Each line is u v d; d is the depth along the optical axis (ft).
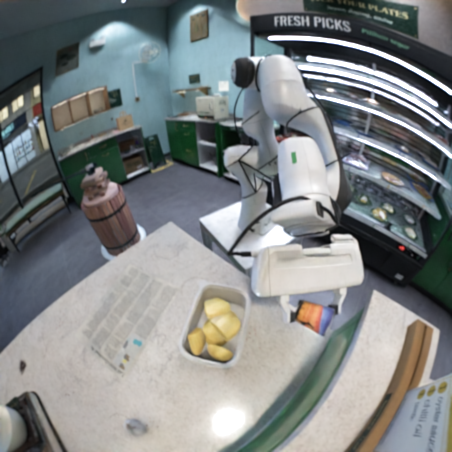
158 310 1.426
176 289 1.587
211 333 1.138
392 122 3.473
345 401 0.416
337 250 0.879
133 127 7.967
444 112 1.597
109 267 1.755
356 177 5.484
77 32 2.656
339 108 4.478
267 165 2.118
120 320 1.323
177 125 8.852
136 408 0.776
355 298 4.017
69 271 4.717
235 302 1.470
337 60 3.470
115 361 1.043
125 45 5.674
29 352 0.745
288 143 0.969
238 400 0.899
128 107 8.267
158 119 10.108
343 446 0.206
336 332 1.112
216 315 1.167
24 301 3.405
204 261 1.836
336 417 0.366
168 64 8.341
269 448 0.393
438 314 2.729
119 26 4.360
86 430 0.396
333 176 1.119
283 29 2.529
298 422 0.484
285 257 0.850
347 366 0.543
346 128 4.144
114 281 1.626
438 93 1.285
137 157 9.094
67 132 6.285
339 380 0.503
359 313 0.899
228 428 0.728
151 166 10.717
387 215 4.249
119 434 0.521
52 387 0.595
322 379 0.717
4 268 4.133
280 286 0.817
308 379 0.913
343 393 0.450
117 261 1.822
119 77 6.808
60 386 0.661
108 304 1.425
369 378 0.463
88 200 3.555
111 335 1.207
